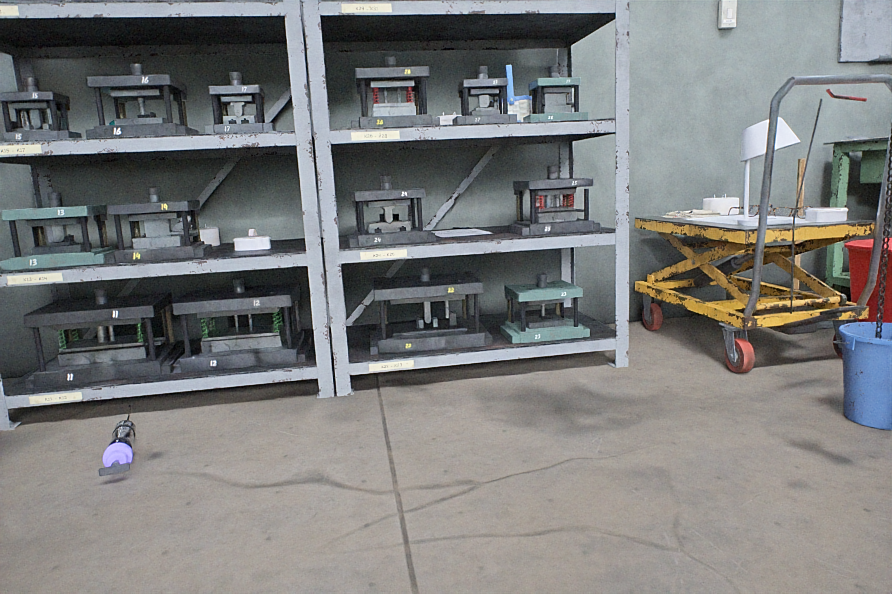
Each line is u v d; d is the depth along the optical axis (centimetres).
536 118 223.5
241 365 221.0
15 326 262.7
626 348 237.8
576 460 163.3
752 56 296.2
